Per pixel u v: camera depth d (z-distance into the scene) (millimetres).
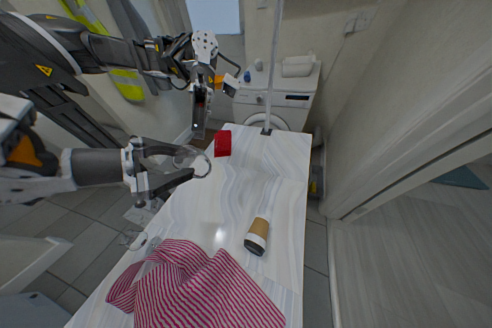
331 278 943
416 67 650
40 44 377
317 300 891
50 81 387
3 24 341
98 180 209
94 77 1121
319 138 1462
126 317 374
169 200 568
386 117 710
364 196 867
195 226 489
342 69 1201
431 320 850
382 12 982
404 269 965
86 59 437
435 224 1115
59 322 885
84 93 434
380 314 857
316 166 1405
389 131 629
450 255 1008
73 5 956
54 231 1355
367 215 1170
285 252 417
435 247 1033
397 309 868
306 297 900
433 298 895
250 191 558
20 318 847
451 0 638
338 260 999
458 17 575
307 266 988
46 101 410
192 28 1584
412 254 1010
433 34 642
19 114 166
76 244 1256
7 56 346
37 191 182
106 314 383
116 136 2292
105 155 209
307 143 708
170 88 1562
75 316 392
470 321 855
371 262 987
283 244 430
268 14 1137
